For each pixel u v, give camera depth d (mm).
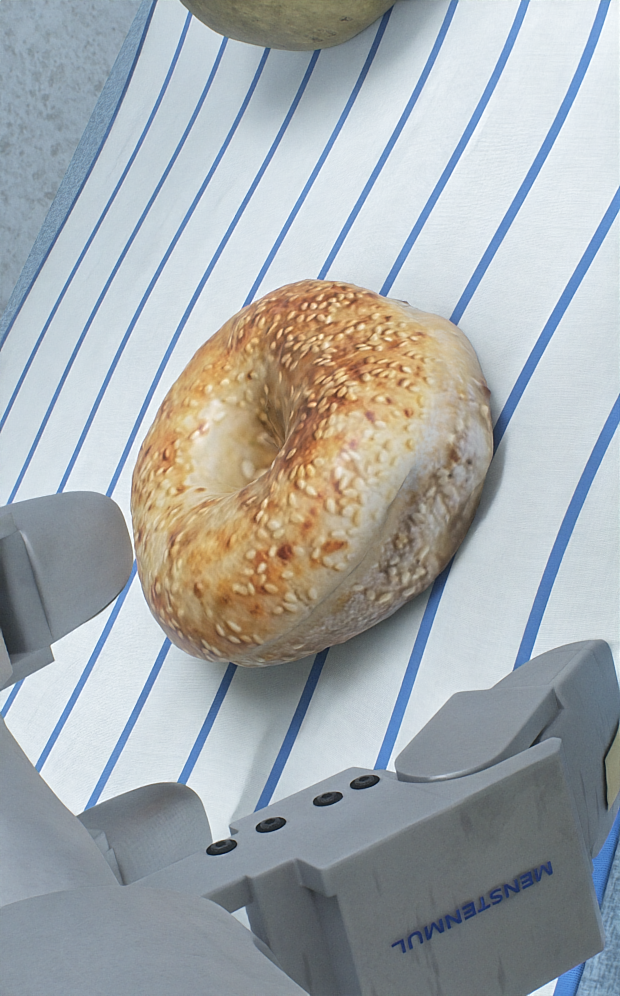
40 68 726
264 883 177
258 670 354
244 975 126
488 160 380
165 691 379
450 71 413
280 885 178
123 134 564
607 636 279
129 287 501
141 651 395
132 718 384
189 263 477
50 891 154
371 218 408
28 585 269
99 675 405
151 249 502
